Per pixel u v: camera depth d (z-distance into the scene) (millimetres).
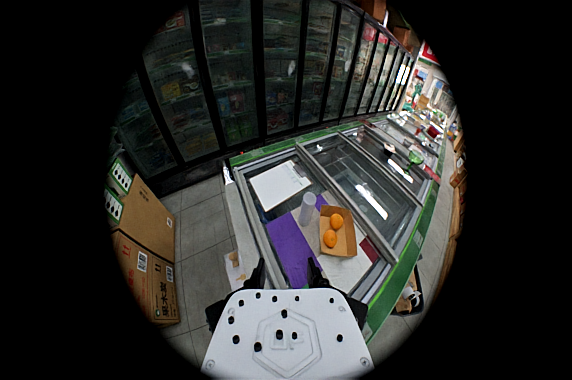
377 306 315
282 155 832
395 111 4130
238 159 754
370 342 683
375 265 425
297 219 549
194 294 878
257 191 632
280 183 673
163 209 1115
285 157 819
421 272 979
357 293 367
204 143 1607
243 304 76
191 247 1137
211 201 1512
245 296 84
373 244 478
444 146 1255
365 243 483
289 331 59
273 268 421
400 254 419
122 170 635
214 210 1436
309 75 1755
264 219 773
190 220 1324
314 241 490
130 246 550
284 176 707
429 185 713
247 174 732
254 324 62
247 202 554
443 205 1569
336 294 84
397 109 4031
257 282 123
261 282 132
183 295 851
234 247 1192
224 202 1517
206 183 1693
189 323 723
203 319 770
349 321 61
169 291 770
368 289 375
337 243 485
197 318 764
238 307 74
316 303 78
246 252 423
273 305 77
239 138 1799
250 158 750
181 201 1473
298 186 665
